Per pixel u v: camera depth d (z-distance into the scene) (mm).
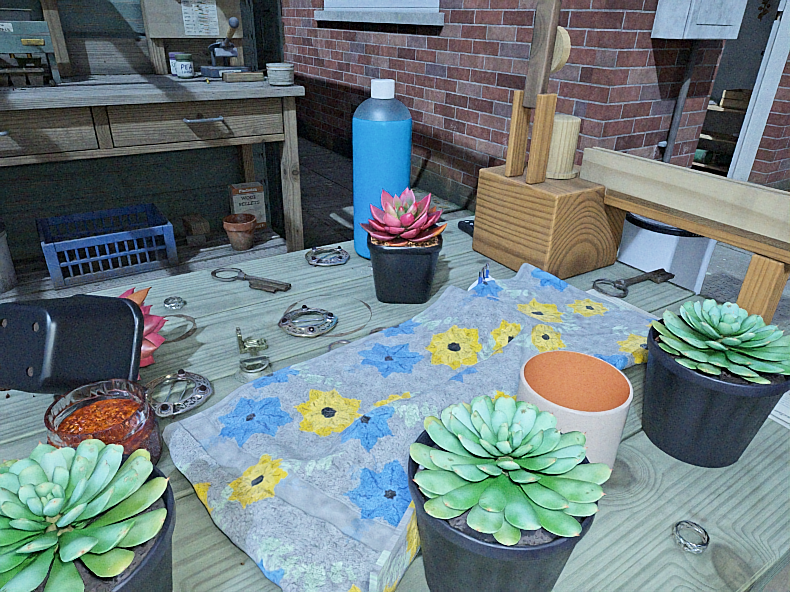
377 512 380
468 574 283
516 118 699
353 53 4178
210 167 2358
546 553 262
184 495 399
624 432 470
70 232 2164
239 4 2070
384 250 624
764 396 384
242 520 354
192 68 1939
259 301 667
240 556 353
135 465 284
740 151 3679
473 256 810
